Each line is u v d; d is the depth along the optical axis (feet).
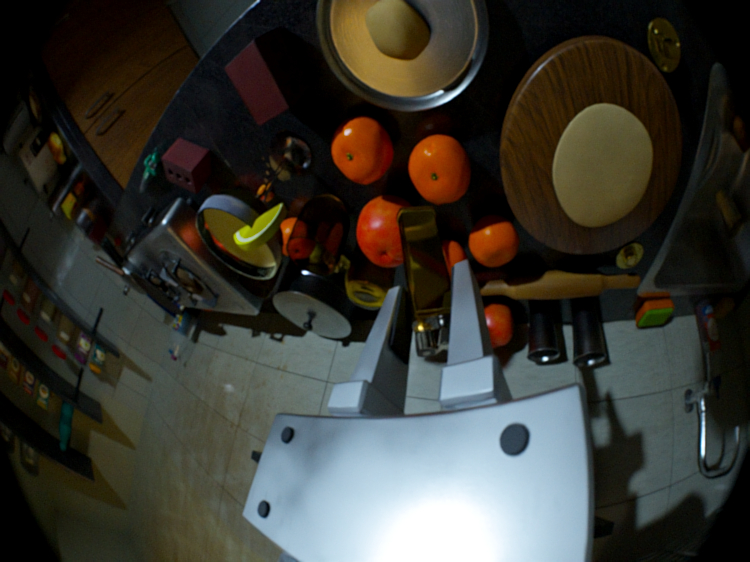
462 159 0.755
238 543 1.477
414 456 0.171
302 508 0.189
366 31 0.571
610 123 0.427
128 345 2.882
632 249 0.761
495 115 0.691
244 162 1.101
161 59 1.870
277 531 0.181
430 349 0.348
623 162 0.484
